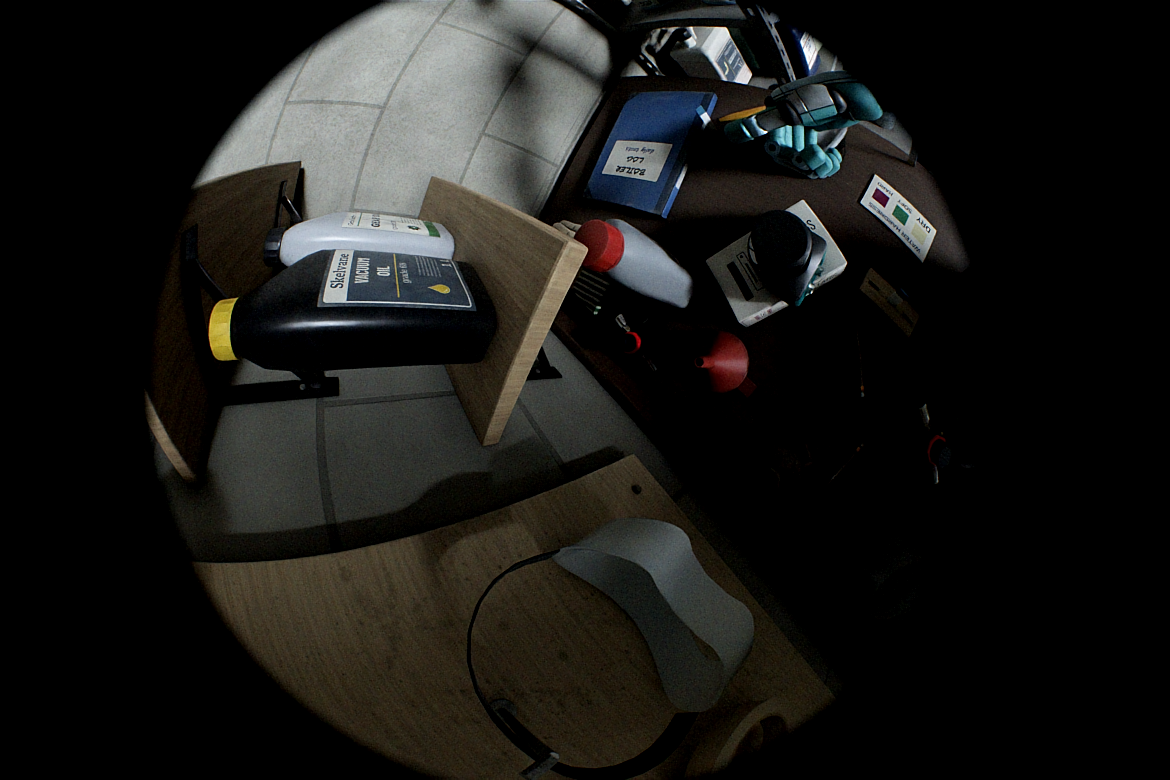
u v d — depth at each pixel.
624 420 0.404
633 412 0.411
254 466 0.114
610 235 0.213
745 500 0.335
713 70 0.322
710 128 0.278
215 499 0.070
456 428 0.260
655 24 0.201
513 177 0.533
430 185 0.405
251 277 0.176
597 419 0.377
